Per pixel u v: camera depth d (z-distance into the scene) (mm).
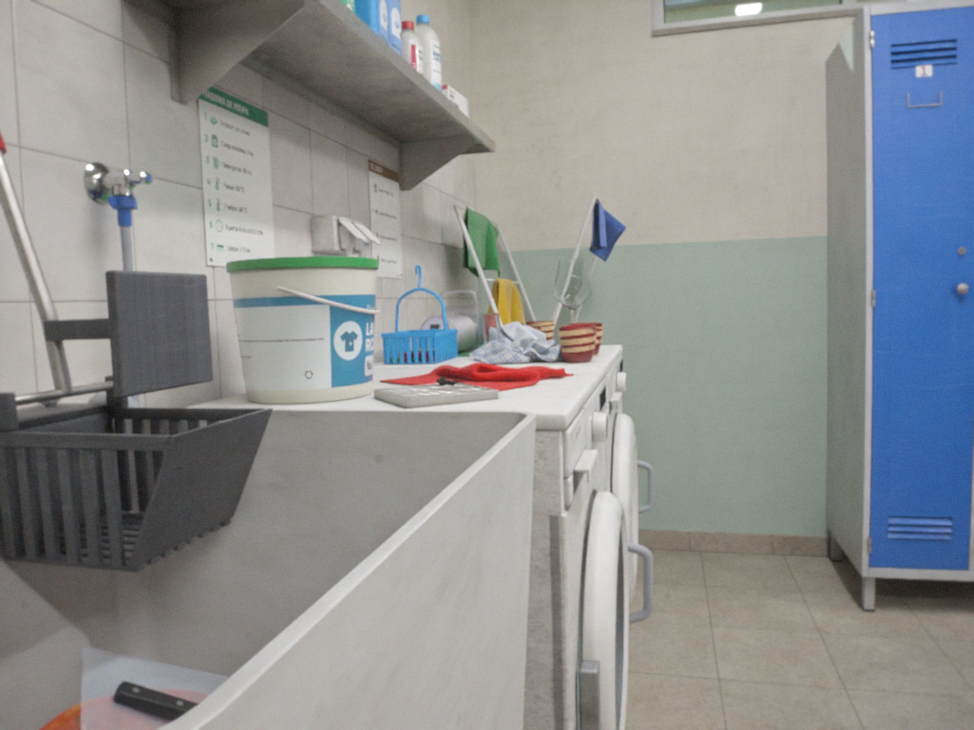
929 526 2033
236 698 187
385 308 1873
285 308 963
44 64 827
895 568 2062
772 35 2473
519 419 661
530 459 619
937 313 1977
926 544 2034
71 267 867
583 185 2683
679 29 2538
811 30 2440
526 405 902
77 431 707
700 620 2111
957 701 1617
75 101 873
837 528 2388
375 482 704
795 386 2555
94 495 588
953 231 1949
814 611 2134
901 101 1953
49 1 832
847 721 1568
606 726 940
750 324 2576
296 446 725
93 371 901
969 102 1910
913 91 1943
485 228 2482
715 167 2560
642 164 2623
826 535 2571
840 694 1678
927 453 2013
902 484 2037
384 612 291
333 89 1483
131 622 769
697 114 2559
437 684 371
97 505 591
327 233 1467
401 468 697
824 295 2505
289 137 1395
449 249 2445
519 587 595
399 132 1879
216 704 182
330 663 243
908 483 2033
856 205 2100
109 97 929
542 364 1476
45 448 596
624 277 2674
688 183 2588
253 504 740
